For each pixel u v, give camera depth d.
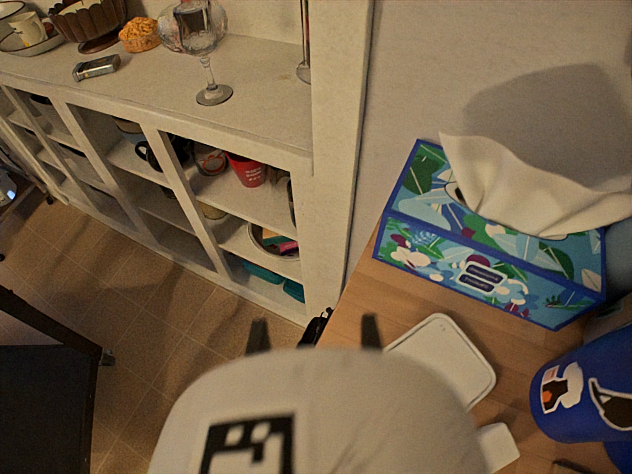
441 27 0.267
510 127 0.310
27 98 0.971
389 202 0.316
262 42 0.673
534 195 0.245
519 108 0.290
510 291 0.313
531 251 0.285
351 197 0.497
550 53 0.236
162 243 1.271
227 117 0.523
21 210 1.574
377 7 0.278
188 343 1.191
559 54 0.232
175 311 1.261
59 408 0.866
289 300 1.137
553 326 0.322
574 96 0.251
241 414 0.054
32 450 0.788
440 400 0.061
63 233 1.478
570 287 0.266
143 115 0.561
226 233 1.027
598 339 0.227
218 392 0.061
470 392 0.290
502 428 0.242
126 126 0.807
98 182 1.169
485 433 0.243
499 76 0.276
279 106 0.536
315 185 0.510
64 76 0.659
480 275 0.317
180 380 1.116
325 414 0.053
